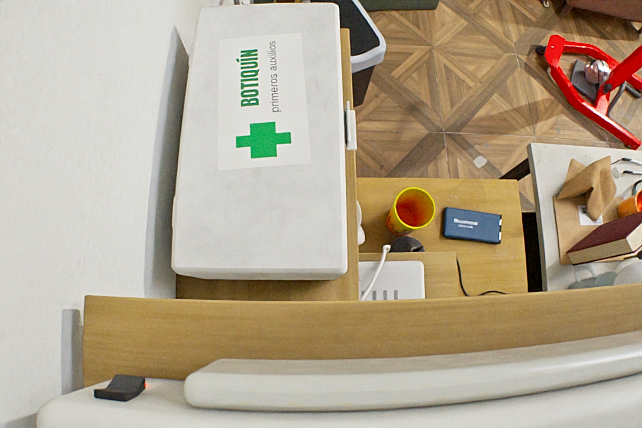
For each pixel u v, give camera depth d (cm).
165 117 34.0
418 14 195.2
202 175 30.3
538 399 11.3
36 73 15.7
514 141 179.9
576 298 18.0
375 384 11.9
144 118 29.3
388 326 17.8
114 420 10.5
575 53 192.8
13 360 14.0
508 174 110.0
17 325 14.5
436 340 17.7
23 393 14.3
